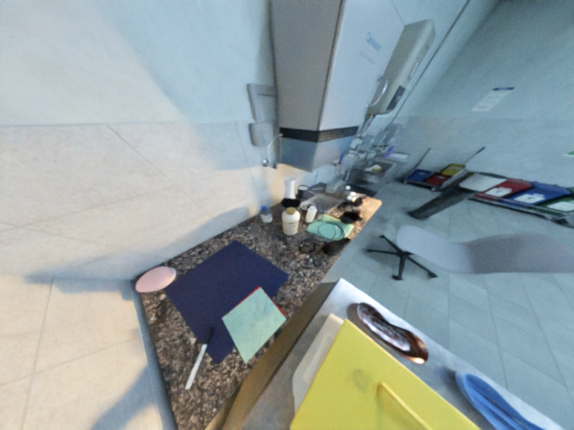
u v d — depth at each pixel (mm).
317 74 316
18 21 158
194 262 551
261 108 423
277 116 471
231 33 278
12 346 220
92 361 270
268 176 663
